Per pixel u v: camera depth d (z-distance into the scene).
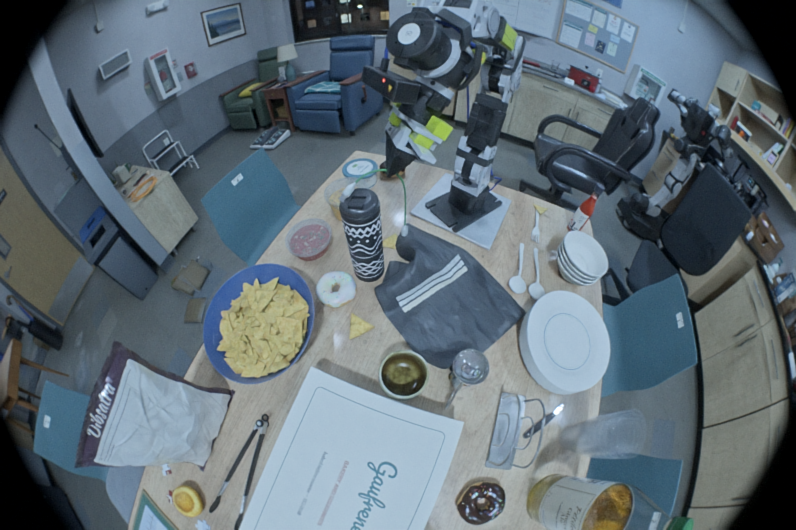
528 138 2.296
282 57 1.930
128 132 1.409
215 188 0.700
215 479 0.286
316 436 0.313
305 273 0.568
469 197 0.602
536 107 1.980
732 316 0.625
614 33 1.126
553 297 0.473
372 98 2.380
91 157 0.591
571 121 1.371
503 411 0.389
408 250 0.530
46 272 0.755
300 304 0.462
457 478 0.325
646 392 0.919
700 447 0.501
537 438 0.354
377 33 2.338
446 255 0.547
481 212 0.660
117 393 0.149
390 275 0.562
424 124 0.304
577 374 0.381
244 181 0.806
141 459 0.157
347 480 0.275
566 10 1.227
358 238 0.429
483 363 0.380
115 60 0.781
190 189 2.053
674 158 1.429
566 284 0.549
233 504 0.262
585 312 0.452
